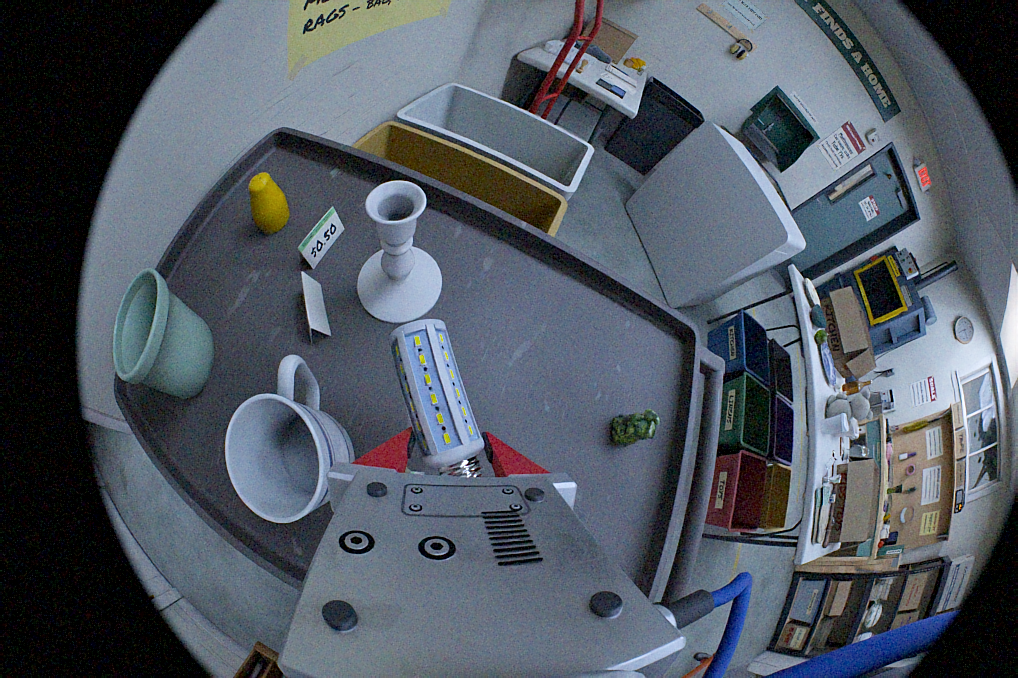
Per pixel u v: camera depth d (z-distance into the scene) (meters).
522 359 0.311
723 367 0.416
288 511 0.119
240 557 0.442
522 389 0.301
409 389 0.148
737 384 1.460
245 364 0.179
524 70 1.168
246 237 0.201
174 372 0.095
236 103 0.120
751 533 1.419
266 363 0.192
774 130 1.690
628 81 1.204
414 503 0.065
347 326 0.242
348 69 0.284
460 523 0.062
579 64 0.979
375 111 0.457
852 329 1.096
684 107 1.559
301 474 0.176
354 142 0.464
